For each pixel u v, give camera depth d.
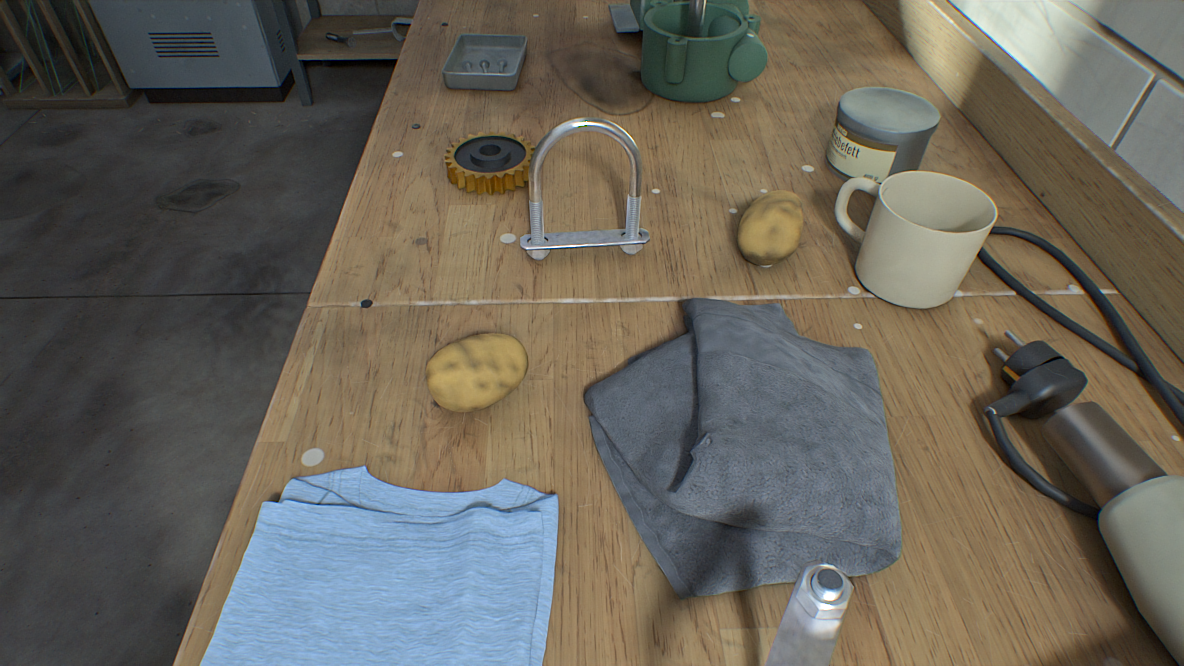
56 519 1.413
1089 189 0.606
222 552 0.408
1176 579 0.343
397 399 0.492
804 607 0.269
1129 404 0.491
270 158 2.411
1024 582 0.397
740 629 0.377
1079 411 0.421
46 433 1.567
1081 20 0.692
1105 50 0.659
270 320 1.832
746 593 0.392
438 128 0.769
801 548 0.387
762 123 0.780
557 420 0.479
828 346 0.508
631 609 0.385
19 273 1.964
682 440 0.416
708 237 0.628
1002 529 0.421
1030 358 0.478
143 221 2.144
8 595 1.299
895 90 0.697
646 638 0.374
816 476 0.378
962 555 0.409
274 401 0.490
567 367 0.514
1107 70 0.657
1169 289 0.528
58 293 1.904
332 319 0.550
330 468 0.450
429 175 0.700
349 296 0.569
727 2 0.856
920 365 0.517
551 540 0.406
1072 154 0.626
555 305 0.563
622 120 0.784
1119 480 0.390
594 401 0.466
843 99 0.683
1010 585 0.396
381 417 0.480
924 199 0.577
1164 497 0.366
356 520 0.412
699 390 0.433
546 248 0.588
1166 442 0.468
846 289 0.578
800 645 0.260
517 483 0.440
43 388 1.661
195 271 1.974
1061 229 0.640
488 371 0.455
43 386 1.666
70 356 1.736
